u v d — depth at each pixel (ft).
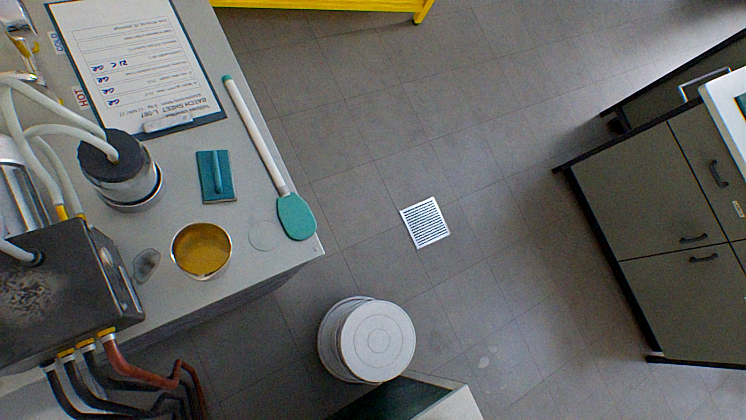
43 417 3.325
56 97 2.560
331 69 6.707
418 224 6.647
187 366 4.318
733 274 5.876
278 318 5.584
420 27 7.554
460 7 8.015
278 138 6.136
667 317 7.013
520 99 8.048
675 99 7.514
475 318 6.649
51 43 2.679
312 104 6.452
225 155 2.853
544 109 8.220
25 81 2.298
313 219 2.992
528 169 7.731
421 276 6.473
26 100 2.559
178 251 2.514
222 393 5.156
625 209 6.922
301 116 6.343
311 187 6.152
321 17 6.854
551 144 8.080
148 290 2.569
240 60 6.191
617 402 7.287
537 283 7.234
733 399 8.328
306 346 5.634
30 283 1.899
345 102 6.667
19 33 2.128
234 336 5.345
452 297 6.585
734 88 5.453
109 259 2.098
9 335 1.833
